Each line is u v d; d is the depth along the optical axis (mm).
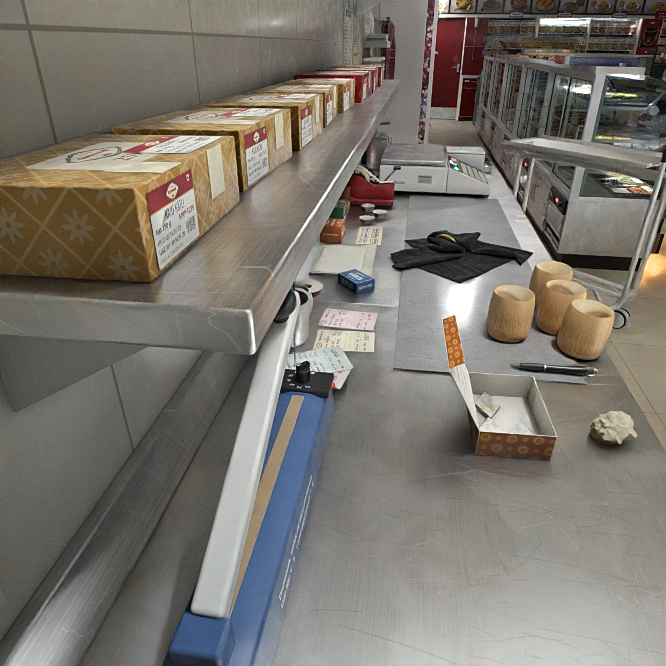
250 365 883
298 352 920
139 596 511
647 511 603
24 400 366
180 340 221
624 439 707
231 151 329
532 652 462
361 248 1362
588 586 519
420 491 634
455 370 670
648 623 484
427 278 1201
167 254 247
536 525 587
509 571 536
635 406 780
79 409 451
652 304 3060
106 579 487
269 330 543
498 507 611
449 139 8408
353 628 483
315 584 524
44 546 416
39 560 410
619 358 2531
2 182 223
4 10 333
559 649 464
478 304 1081
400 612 497
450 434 726
